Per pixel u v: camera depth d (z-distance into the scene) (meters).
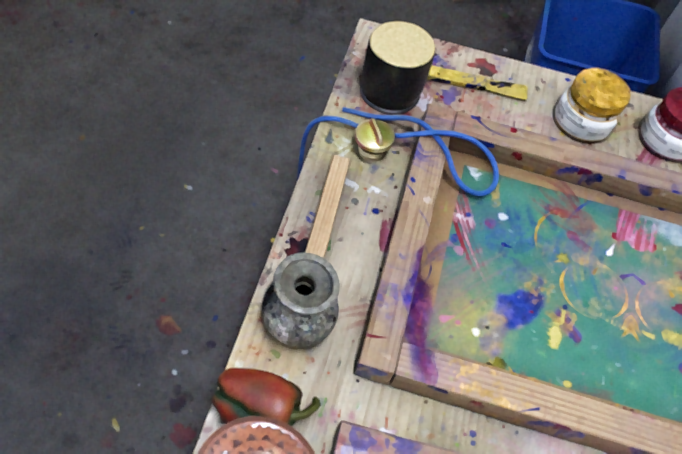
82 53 2.143
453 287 0.823
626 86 0.942
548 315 0.815
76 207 1.841
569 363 0.784
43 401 1.558
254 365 0.752
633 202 0.918
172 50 2.186
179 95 2.087
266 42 2.245
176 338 1.669
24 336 1.636
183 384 1.609
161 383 1.606
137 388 1.594
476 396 0.715
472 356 0.777
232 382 0.674
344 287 0.814
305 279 0.706
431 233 0.862
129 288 1.728
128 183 1.898
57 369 1.601
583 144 0.972
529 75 1.038
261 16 2.309
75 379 1.592
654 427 0.715
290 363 0.757
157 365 1.628
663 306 0.836
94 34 2.192
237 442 0.513
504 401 0.715
